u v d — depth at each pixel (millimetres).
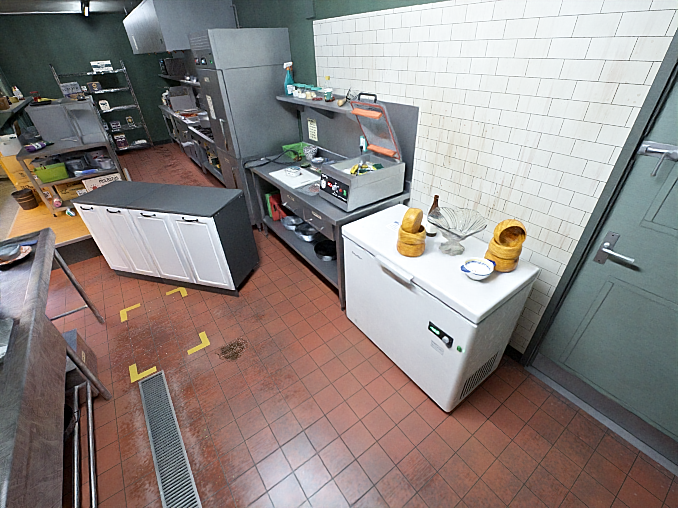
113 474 1587
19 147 3697
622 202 1319
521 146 1542
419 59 1830
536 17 1295
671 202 1189
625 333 1492
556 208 1514
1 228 4005
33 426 1063
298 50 2795
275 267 3054
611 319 1522
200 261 2538
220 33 2510
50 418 1183
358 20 2097
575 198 1430
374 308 1995
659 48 1042
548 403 1818
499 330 1582
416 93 1936
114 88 6262
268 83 2913
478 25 1495
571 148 1370
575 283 1604
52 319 2270
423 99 1911
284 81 2992
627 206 1309
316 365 2104
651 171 1205
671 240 1230
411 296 1621
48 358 1368
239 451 1666
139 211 2394
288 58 2916
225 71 2657
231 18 3567
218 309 2591
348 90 2445
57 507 996
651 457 1549
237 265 2631
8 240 1936
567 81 1292
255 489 1517
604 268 1468
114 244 2736
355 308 2224
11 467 845
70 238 3174
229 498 1488
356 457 1622
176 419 1823
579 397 1815
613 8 1097
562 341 1780
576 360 1750
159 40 3475
